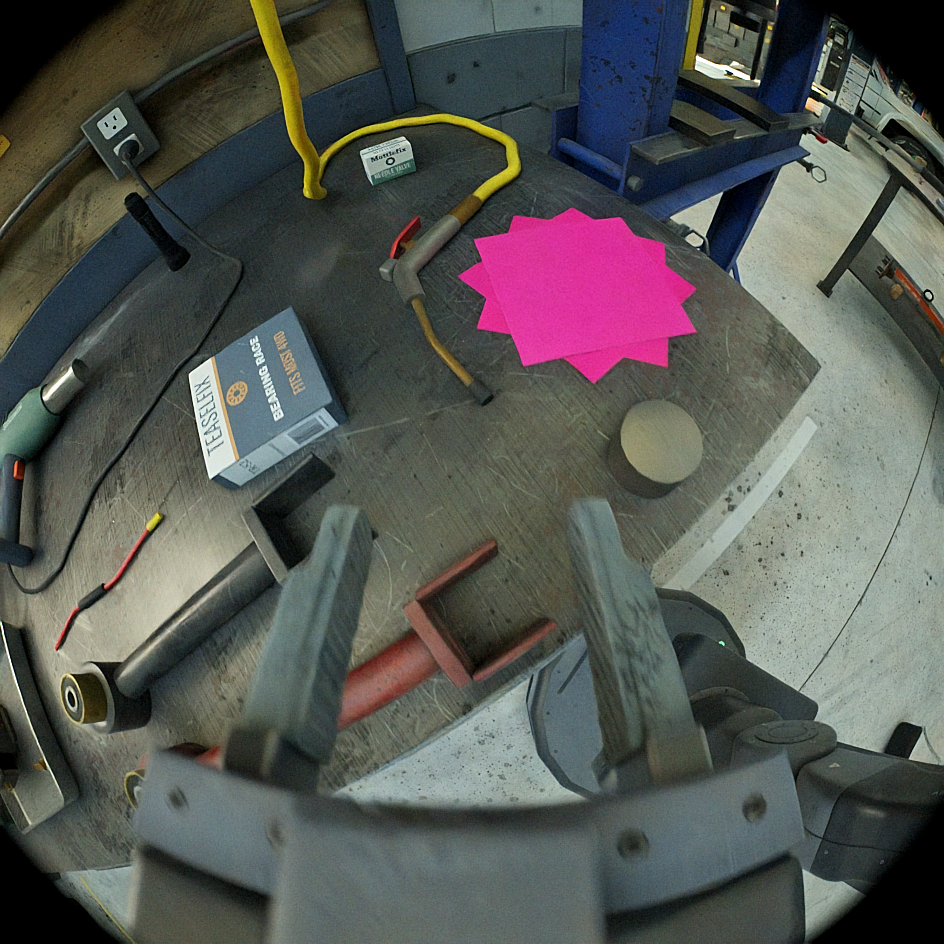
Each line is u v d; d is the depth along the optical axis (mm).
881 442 1118
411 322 354
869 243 1237
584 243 365
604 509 112
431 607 263
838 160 1882
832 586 994
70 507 338
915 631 847
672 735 59
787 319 1336
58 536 328
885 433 1126
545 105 396
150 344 397
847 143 2080
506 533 287
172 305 415
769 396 299
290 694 72
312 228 422
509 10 422
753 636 996
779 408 295
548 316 338
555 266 357
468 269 370
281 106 403
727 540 1103
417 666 229
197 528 312
